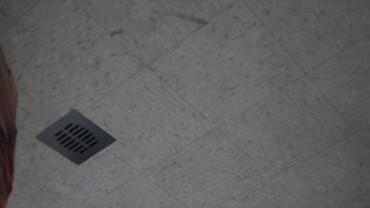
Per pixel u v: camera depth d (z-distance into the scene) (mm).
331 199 2108
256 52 1573
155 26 1489
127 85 1635
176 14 1465
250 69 1617
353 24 1521
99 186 1971
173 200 2056
